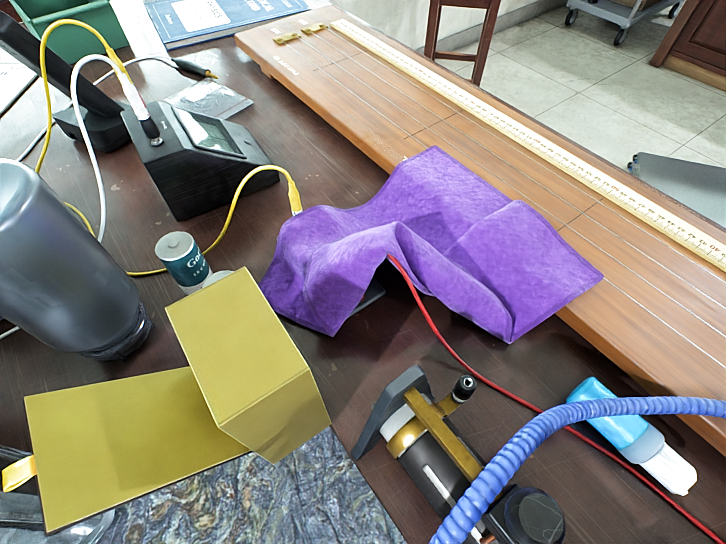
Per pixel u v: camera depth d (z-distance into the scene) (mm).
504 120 463
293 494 272
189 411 243
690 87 2173
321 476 278
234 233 414
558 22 2666
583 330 318
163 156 359
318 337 342
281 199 443
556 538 154
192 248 329
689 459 281
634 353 295
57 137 518
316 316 305
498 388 310
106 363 331
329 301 300
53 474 183
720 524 258
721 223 1476
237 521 263
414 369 220
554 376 318
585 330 316
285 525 261
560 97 2137
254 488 274
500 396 310
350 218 410
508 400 308
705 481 273
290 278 368
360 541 255
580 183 404
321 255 313
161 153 361
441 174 409
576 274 333
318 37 603
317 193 448
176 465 215
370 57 564
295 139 507
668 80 2219
